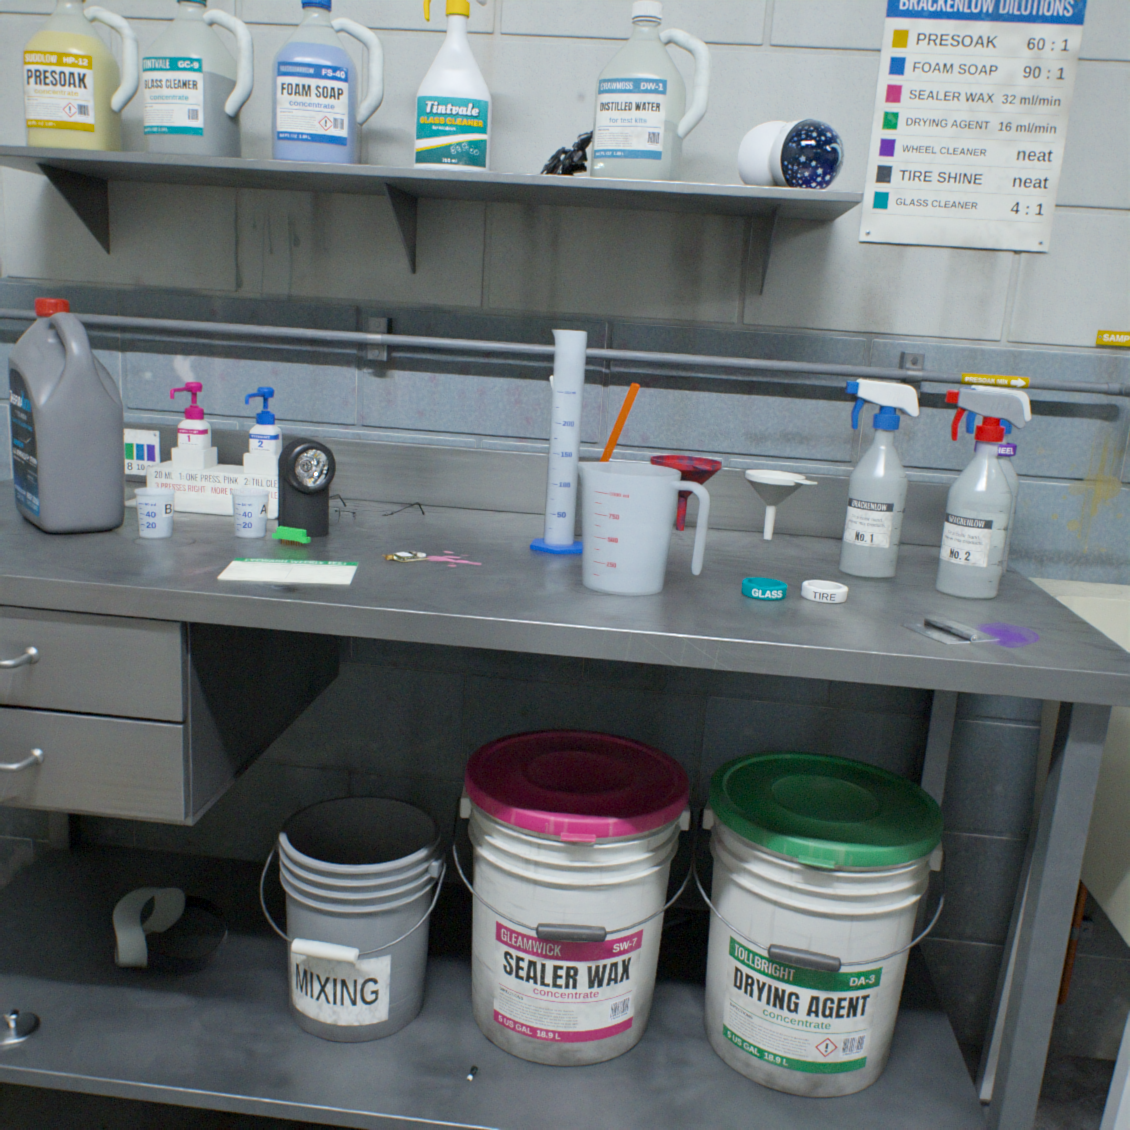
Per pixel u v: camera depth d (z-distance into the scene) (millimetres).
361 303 1766
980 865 1868
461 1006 1588
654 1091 1438
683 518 1600
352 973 1464
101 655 1234
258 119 1715
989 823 1850
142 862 1929
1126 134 1596
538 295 1732
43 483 1390
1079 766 1172
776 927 1402
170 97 1503
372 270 1749
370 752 1935
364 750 1936
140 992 1572
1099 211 1627
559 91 1662
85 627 1228
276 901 1832
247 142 1725
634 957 1467
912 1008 1652
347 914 1442
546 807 1404
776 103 1635
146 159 1485
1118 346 1662
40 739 1265
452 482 1787
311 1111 1374
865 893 1359
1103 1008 1903
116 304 1804
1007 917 1884
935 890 1886
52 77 1513
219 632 1322
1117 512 1716
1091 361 1670
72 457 1393
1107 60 1580
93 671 1239
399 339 1721
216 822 1997
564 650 1165
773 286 1693
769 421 1739
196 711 1274
